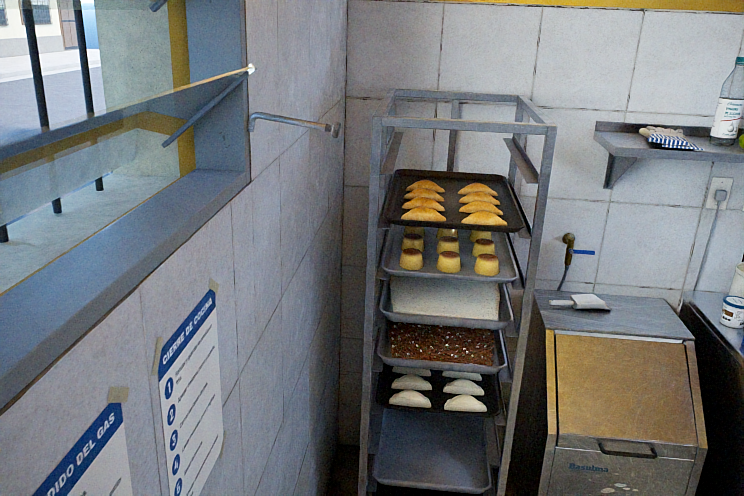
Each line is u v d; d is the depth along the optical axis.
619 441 1.942
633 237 2.327
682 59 2.095
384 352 1.932
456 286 2.002
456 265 1.784
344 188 2.372
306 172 1.610
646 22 2.066
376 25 2.153
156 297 0.735
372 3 2.130
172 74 1.049
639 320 2.173
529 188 2.301
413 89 2.142
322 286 2.020
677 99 2.141
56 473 0.546
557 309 2.231
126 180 1.080
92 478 0.610
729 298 2.076
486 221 1.724
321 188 1.862
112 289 0.629
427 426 2.324
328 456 2.493
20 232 0.824
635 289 2.398
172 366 0.795
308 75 1.547
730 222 2.271
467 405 1.913
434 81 2.200
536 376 2.200
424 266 1.828
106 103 1.078
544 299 2.305
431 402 1.958
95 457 0.613
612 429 1.953
